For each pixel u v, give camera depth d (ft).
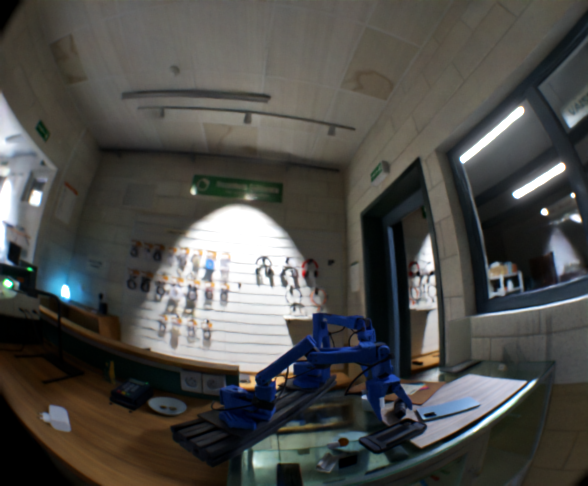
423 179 4.446
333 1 3.465
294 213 8.523
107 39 2.872
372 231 7.238
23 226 3.972
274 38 4.282
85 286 5.003
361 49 4.611
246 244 7.577
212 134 7.249
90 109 4.725
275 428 1.195
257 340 6.451
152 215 6.838
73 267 4.988
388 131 6.076
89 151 5.852
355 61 4.949
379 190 6.388
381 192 6.263
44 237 3.478
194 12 3.243
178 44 3.906
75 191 5.278
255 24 3.873
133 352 1.595
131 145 7.056
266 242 7.760
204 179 7.982
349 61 4.949
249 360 6.117
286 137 7.687
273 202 8.442
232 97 5.711
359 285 7.011
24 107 1.662
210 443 0.751
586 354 0.895
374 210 6.955
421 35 4.049
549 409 1.000
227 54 4.515
